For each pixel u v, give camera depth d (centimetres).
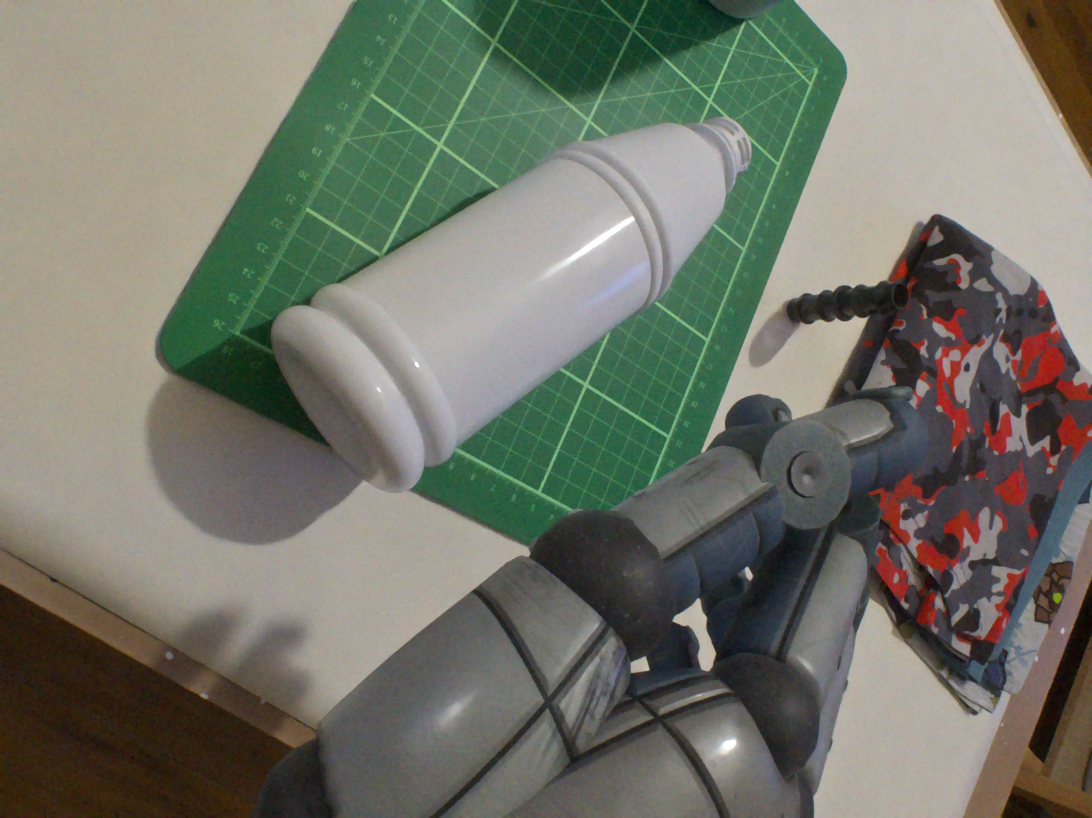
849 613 12.2
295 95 27.3
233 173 26.3
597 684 9.7
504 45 31.1
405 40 29.0
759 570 13.0
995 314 42.6
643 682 10.3
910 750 44.2
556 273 24.6
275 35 27.0
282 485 27.1
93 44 24.2
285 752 98.8
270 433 26.9
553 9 32.2
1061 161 52.2
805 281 40.0
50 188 23.7
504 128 31.1
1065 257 52.4
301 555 27.4
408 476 23.2
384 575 28.9
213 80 26.0
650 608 10.5
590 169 26.3
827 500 11.8
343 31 27.8
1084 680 149.5
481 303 23.4
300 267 27.1
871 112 42.6
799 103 39.4
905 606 42.7
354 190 28.0
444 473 29.8
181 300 25.2
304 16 27.4
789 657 11.1
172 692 92.3
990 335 42.9
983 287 42.2
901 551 41.6
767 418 16.5
